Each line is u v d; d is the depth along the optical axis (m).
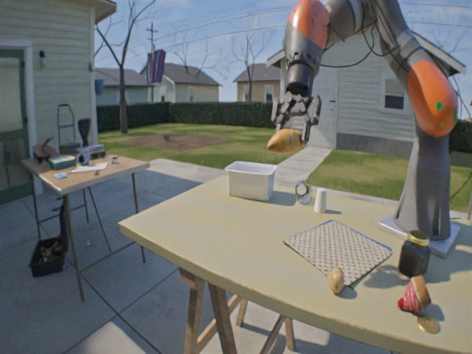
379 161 5.944
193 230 0.855
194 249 0.742
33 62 3.197
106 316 1.454
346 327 0.463
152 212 0.984
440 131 0.644
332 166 5.344
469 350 0.329
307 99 0.606
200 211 1.009
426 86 0.644
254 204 1.084
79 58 3.954
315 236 0.802
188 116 15.821
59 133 3.552
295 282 0.598
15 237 2.181
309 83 0.613
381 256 0.664
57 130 3.741
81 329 1.312
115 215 2.957
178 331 1.422
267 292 0.567
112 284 1.765
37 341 1.140
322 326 0.493
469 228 0.764
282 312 0.544
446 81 0.619
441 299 0.468
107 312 1.489
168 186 4.095
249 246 0.764
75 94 3.986
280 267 0.660
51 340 1.177
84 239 2.348
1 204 2.929
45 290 1.558
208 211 1.010
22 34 2.949
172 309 1.595
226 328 0.783
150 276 1.912
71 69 3.848
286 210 1.022
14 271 1.673
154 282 1.847
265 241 0.792
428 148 0.736
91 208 3.114
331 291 0.557
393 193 3.655
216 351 1.303
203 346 1.054
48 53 3.410
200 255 0.713
